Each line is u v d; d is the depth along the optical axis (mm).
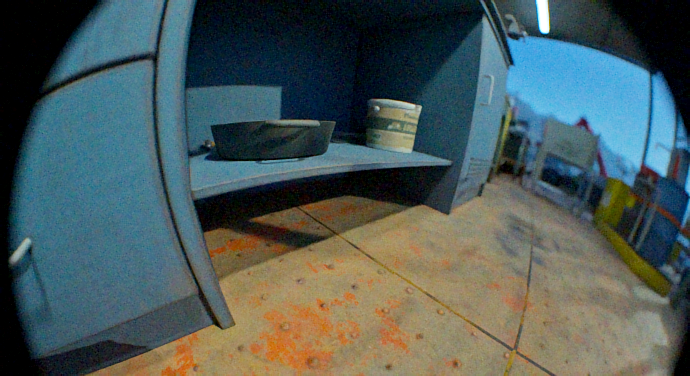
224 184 223
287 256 453
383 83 777
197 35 340
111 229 102
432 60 582
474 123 605
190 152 488
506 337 292
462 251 548
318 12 551
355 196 841
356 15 577
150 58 72
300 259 450
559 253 610
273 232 535
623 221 811
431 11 454
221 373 204
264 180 261
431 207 824
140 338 170
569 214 1408
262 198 741
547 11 656
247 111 633
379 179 986
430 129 712
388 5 470
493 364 247
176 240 161
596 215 1403
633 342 169
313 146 381
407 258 494
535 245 645
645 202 450
